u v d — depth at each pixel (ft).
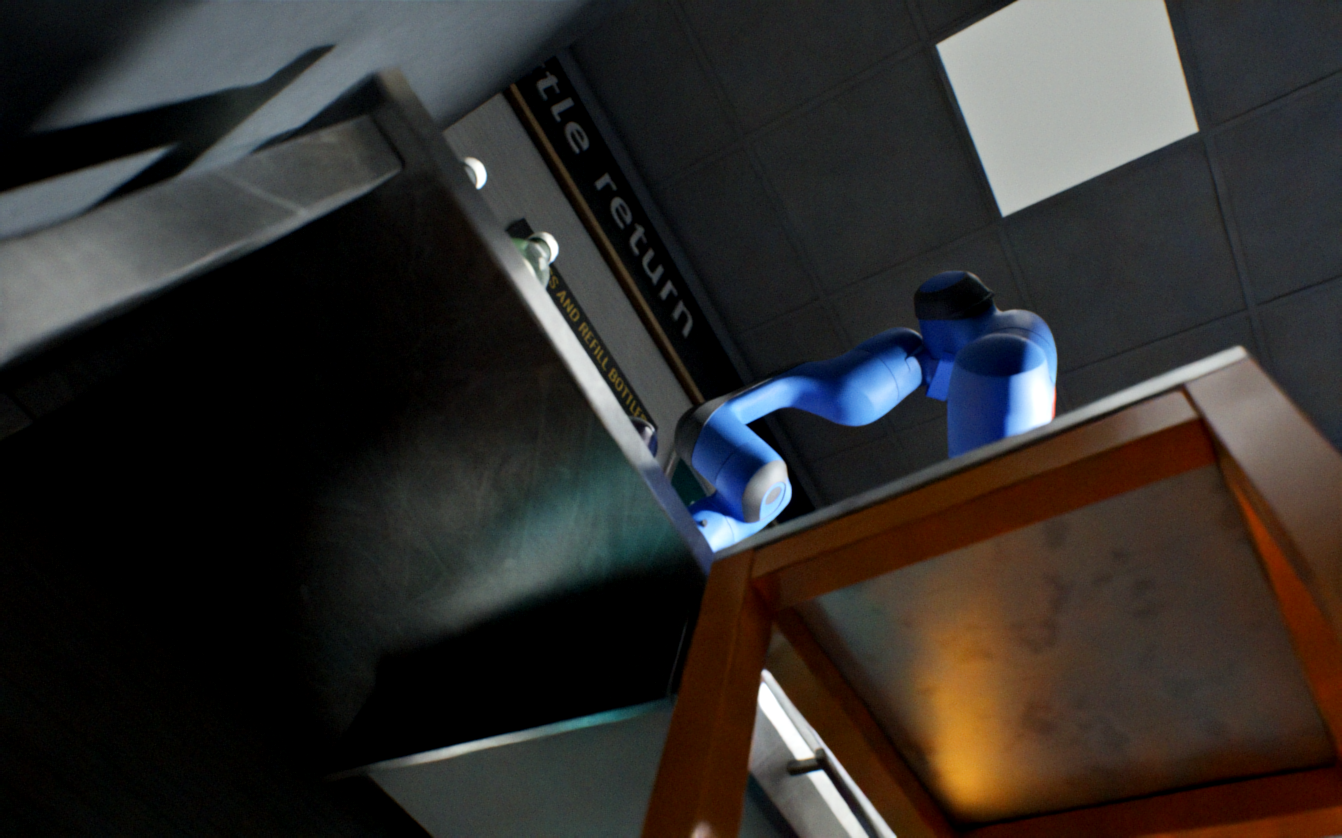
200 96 1.525
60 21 0.952
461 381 2.055
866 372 3.811
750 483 3.523
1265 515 1.269
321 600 2.655
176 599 2.827
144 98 1.358
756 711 1.703
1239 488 1.421
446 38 2.386
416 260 1.894
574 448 2.095
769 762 2.254
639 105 8.229
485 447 2.156
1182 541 1.763
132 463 2.489
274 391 2.206
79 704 2.519
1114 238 7.964
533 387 2.019
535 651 2.550
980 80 7.451
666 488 2.195
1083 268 8.181
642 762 2.307
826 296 8.902
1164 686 1.992
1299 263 7.732
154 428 2.384
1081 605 1.911
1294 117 7.107
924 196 8.132
